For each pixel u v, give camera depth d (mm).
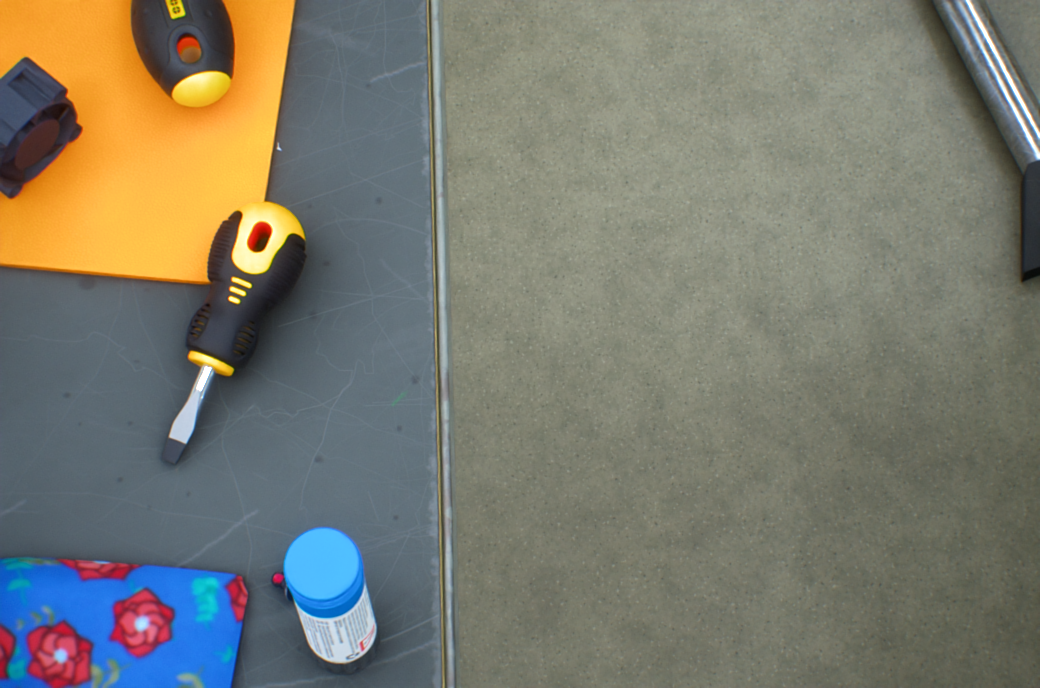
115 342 1030
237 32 1076
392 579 993
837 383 1940
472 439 1927
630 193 1998
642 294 1968
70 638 977
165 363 1026
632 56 2041
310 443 1013
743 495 1909
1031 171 1962
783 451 1921
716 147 2012
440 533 1004
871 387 1938
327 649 951
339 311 1033
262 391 1021
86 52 1073
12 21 1078
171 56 1034
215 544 999
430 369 1024
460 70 2038
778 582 1884
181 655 972
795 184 1999
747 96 2027
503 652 1868
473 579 1888
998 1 2055
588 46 2045
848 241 1982
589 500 1909
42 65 1071
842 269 1973
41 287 1038
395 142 1060
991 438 1923
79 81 1068
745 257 1978
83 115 1062
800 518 1902
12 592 978
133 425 1017
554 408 1935
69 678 974
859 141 2012
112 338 1030
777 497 1908
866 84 2030
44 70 1027
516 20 2054
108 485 1008
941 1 2023
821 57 2039
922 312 1960
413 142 1060
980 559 1889
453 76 2037
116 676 970
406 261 1041
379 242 1044
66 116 1049
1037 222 1956
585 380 1943
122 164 1054
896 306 1962
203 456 1012
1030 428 1925
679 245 1982
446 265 1046
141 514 1004
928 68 2034
